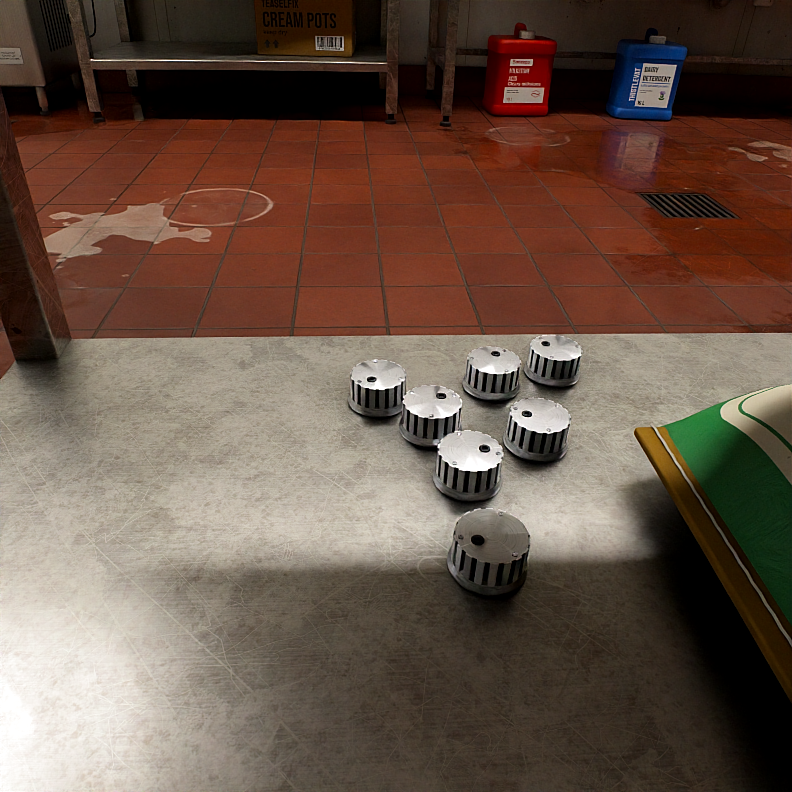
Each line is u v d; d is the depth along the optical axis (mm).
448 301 1155
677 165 1967
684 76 2805
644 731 319
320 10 2206
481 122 2381
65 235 1370
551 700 332
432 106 2603
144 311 1095
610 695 335
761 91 2859
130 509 436
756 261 1352
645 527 434
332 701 328
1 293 549
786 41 2758
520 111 2473
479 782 297
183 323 1064
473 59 2730
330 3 2194
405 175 1791
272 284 1194
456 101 2705
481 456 449
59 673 336
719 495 396
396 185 1712
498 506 448
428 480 468
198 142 2038
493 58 2421
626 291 1210
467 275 1249
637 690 337
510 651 355
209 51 2343
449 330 1067
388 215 1518
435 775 300
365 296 1162
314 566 400
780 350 638
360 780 297
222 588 384
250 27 2609
